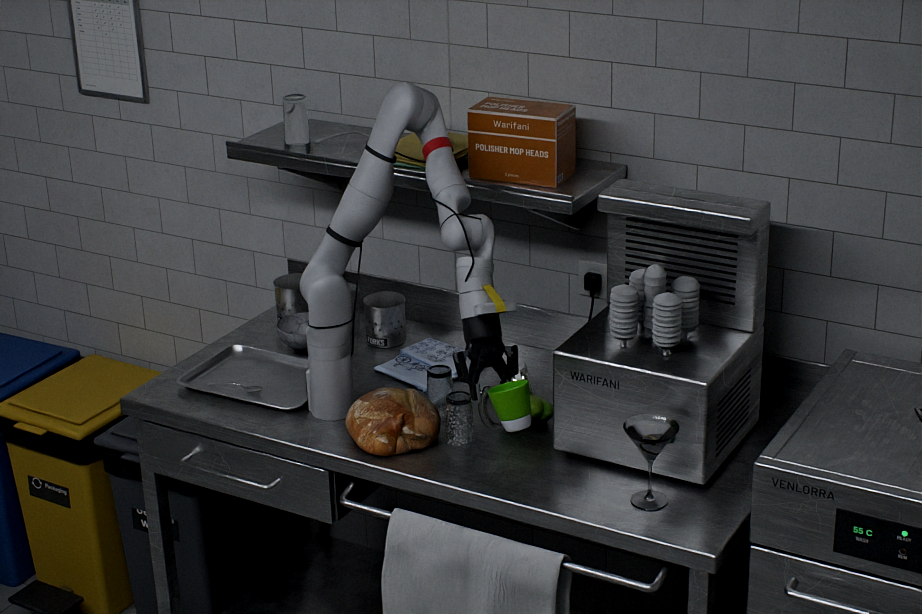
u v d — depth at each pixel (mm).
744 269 3093
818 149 3142
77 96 4127
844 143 3110
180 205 4082
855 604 2806
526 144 3228
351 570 4032
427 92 3197
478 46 3454
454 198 3072
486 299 3038
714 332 3147
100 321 4399
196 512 3880
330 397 3327
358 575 4010
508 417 3003
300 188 3857
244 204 3969
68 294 4425
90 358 4354
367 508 3144
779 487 2799
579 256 3520
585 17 3297
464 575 3055
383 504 4103
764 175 3222
